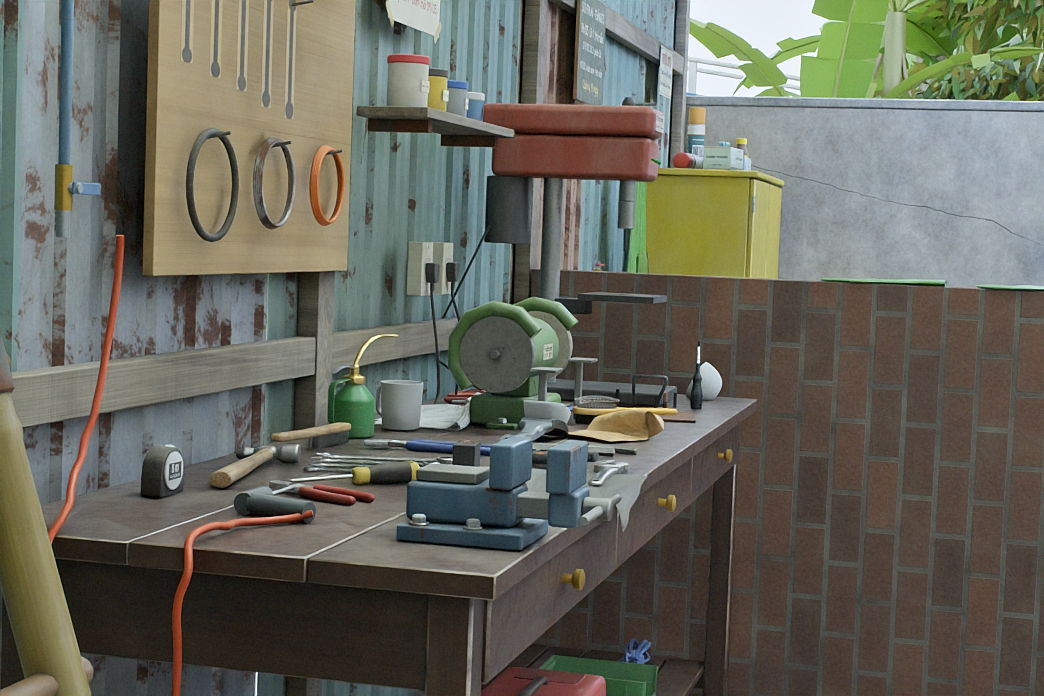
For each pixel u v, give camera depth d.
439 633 1.975
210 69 2.644
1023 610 4.399
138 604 2.085
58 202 2.240
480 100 3.747
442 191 4.079
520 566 2.026
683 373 4.592
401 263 3.809
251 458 2.627
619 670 3.713
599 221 5.743
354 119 3.447
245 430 3.038
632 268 5.741
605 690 3.374
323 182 3.127
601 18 5.329
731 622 4.595
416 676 1.998
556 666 3.749
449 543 2.087
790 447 4.529
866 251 6.874
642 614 4.656
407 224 3.841
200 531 2.029
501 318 3.284
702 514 4.599
